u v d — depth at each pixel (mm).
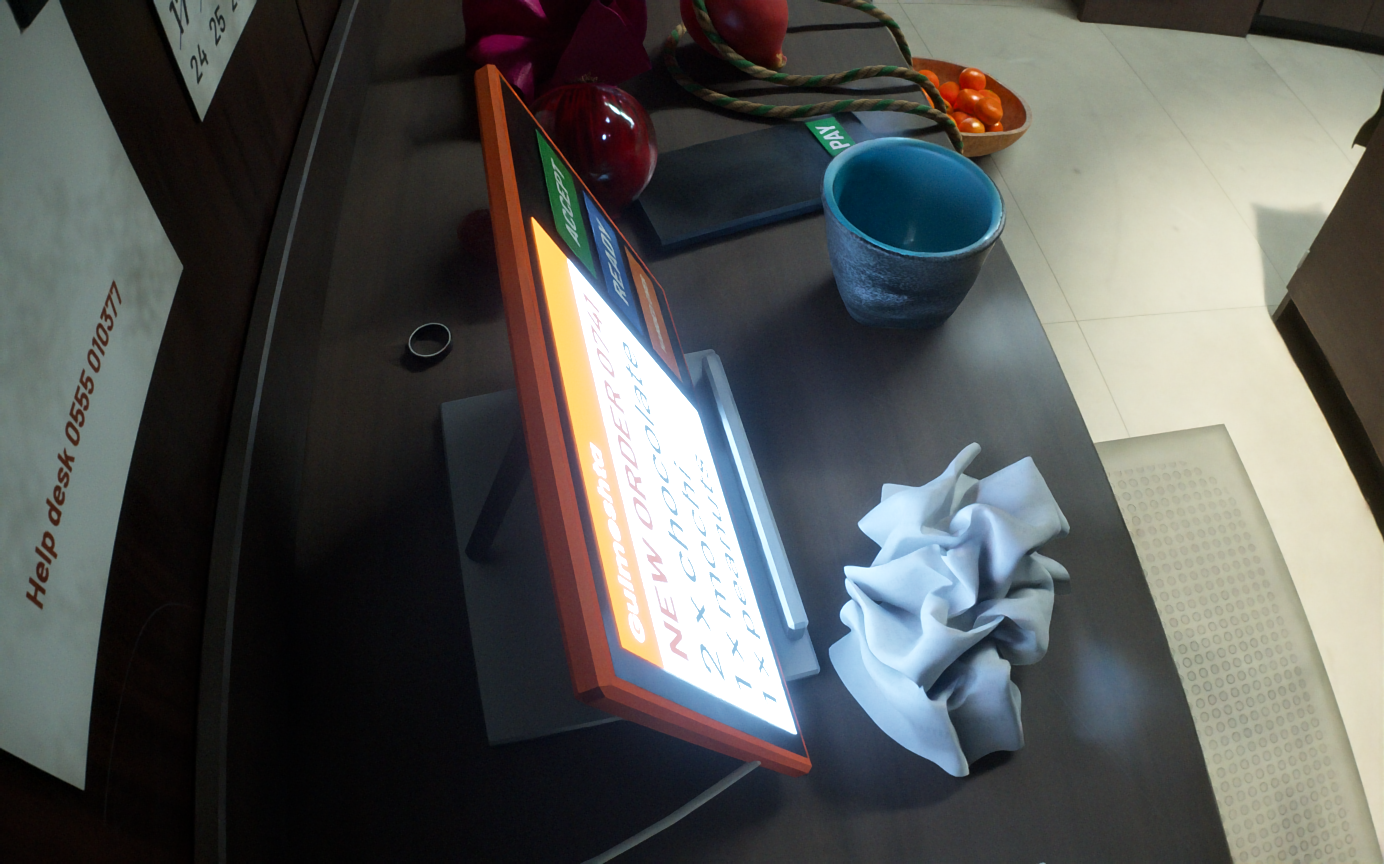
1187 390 1570
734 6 546
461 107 576
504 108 316
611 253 377
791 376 448
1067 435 429
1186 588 1339
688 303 474
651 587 248
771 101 576
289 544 383
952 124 562
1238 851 1087
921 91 588
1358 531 1392
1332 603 1313
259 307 396
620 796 334
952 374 449
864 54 613
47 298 222
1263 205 1895
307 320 442
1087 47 2246
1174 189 1904
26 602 196
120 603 253
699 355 445
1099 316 1669
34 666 194
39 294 217
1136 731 344
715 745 255
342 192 521
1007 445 426
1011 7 2350
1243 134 2061
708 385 424
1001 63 2165
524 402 239
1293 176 1973
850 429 430
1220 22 2332
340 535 397
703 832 326
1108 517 403
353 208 521
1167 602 1326
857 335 463
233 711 295
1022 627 333
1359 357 1398
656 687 220
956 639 322
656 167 522
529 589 375
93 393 248
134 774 239
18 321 206
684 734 236
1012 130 1795
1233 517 1411
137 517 274
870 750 344
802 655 359
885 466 419
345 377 447
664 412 349
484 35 605
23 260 208
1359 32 2423
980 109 1806
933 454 423
